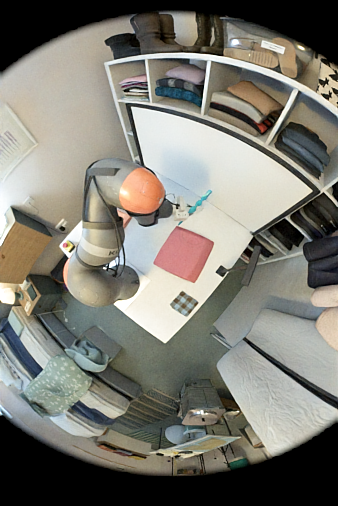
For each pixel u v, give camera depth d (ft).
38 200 3.151
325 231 1.950
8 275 2.592
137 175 1.007
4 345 2.376
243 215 2.865
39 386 1.931
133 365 4.697
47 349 3.169
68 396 2.087
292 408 0.430
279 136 1.513
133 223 3.214
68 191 3.956
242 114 1.414
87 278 1.482
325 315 1.052
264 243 4.059
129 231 3.166
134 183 1.004
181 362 4.761
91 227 1.171
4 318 3.084
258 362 1.669
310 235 2.323
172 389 4.317
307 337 1.225
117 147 4.255
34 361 2.715
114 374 4.172
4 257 2.222
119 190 1.015
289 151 1.418
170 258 2.870
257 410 0.728
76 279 1.443
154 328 2.632
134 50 0.725
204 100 1.458
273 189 1.811
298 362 1.046
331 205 1.568
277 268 4.056
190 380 4.247
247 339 2.503
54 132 2.150
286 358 1.288
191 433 2.494
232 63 0.625
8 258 2.429
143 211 1.213
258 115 1.270
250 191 2.189
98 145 3.598
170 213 2.528
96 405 2.366
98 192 1.016
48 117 1.678
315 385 0.496
